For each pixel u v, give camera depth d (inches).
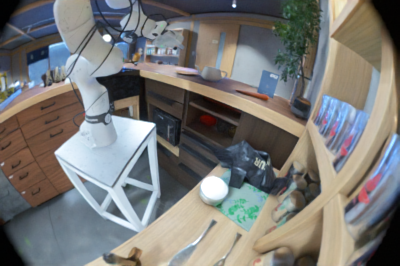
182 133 31.71
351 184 2.54
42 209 16.50
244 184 16.45
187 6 80.32
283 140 18.31
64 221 19.42
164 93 33.30
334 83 9.12
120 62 14.04
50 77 18.26
